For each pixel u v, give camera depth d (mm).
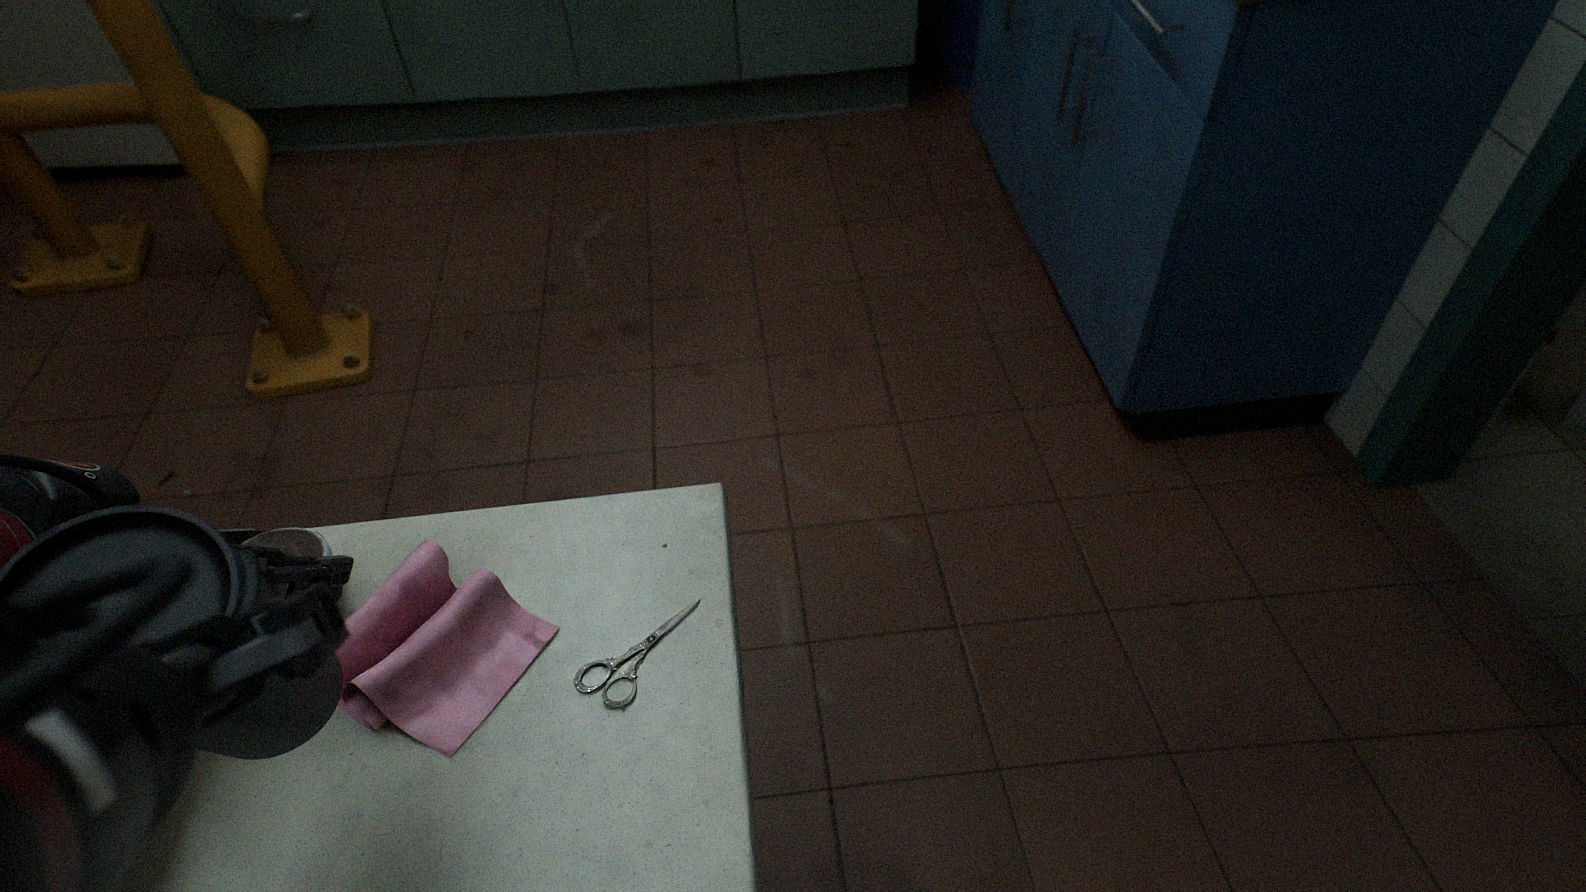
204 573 434
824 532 1821
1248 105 1468
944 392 2081
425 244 2540
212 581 433
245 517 1905
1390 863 1396
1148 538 1787
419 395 2133
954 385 2096
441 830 683
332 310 2354
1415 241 1678
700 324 2277
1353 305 1758
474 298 2374
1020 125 2300
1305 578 1718
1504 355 1652
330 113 2817
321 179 2769
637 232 2556
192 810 704
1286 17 1387
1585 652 1615
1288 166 1548
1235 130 1493
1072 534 1798
